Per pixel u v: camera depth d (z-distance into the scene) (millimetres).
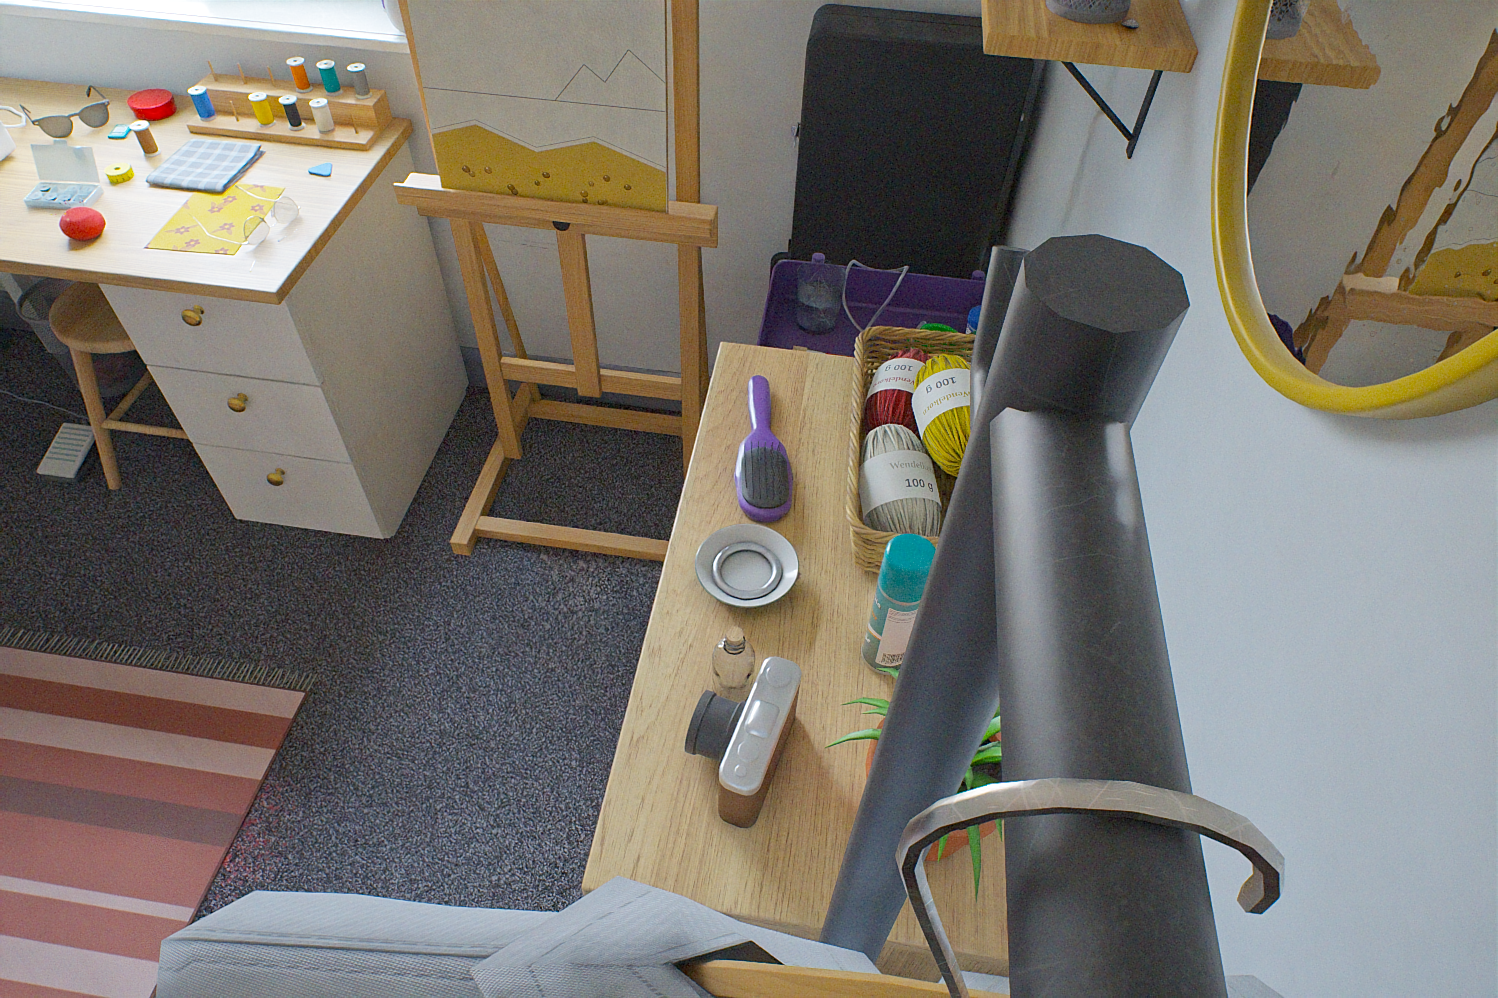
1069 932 109
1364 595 520
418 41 1470
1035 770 124
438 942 234
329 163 1800
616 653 1973
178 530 2153
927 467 989
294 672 1922
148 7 1874
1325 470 577
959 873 798
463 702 1890
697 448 1117
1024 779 125
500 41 1452
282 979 241
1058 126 1497
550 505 2239
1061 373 158
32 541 2123
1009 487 159
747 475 1061
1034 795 116
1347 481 552
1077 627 134
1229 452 715
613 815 822
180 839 1687
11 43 1964
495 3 1415
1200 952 107
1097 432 160
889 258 1865
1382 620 501
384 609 2029
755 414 1133
